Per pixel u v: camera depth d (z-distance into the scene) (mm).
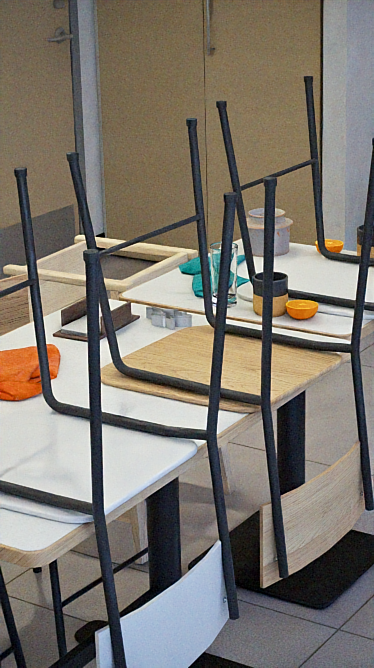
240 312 3218
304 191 5771
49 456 2456
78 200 2707
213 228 6066
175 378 2739
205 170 6004
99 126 6263
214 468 2486
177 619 2398
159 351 2949
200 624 2477
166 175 6120
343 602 3466
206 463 4259
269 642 3302
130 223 6299
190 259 3795
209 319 3055
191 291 3377
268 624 3378
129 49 6039
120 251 6375
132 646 2309
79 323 3121
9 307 3375
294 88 5662
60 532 2210
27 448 2491
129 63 6059
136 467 2404
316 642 3297
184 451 2463
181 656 2429
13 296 3376
